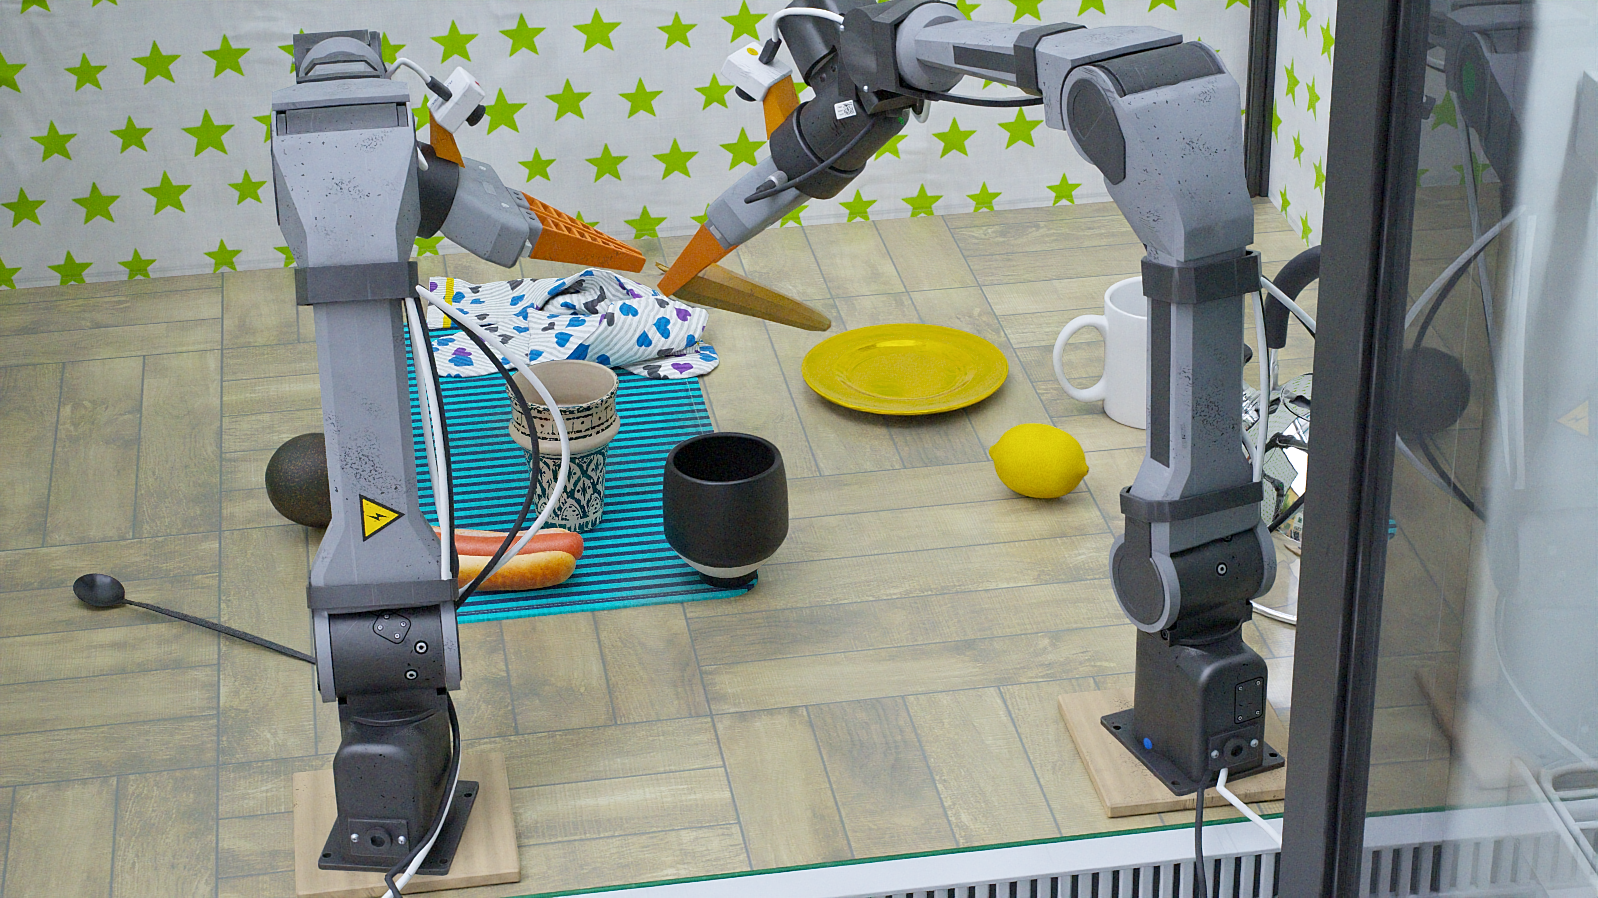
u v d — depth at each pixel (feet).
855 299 8.307
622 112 8.527
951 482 7.345
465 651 6.677
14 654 6.699
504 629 6.759
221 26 8.230
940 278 8.422
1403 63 3.241
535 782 6.209
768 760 6.267
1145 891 5.976
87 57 8.209
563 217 7.114
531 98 8.465
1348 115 3.380
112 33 8.190
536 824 6.074
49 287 8.473
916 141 8.711
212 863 5.973
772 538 6.793
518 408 6.962
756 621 6.771
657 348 7.880
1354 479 3.484
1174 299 5.740
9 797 6.193
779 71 6.866
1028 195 8.844
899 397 7.709
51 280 8.476
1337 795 3.681
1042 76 5.868
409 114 5.778
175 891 5.891
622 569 6.974
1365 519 3.491
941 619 6.765
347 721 5.853
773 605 6.833
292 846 6.020
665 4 8.406
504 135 8.501
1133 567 6.012
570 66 8.442
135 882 5.920
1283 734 6.260
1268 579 6.054
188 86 8.290
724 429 7.619
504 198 6.925
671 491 6.763
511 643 6.704
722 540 6.741
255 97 8.335
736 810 6.106
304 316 8.270
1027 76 6.017
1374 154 3.304
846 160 6.774
